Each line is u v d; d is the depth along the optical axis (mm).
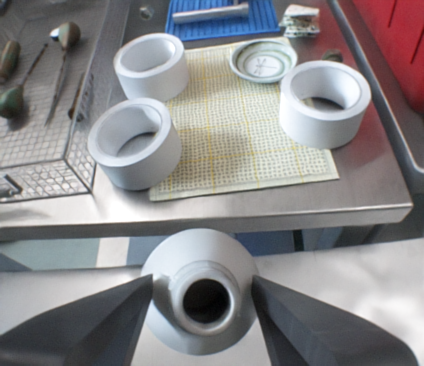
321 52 460
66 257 1337
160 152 330
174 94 433
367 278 363
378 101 409
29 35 612
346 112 320
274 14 528
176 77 417
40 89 499
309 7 534
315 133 339
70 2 670
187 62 479
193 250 140
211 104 420
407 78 398
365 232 387
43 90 496
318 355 72
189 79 454
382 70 452
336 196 327
